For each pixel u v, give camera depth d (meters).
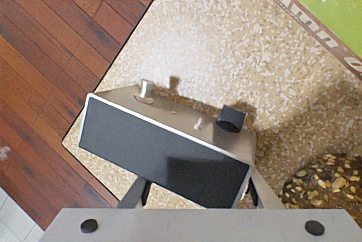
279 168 0.204
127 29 0.973
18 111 1.215
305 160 0.197
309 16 0.136
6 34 1.139
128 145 0.169
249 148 0.168
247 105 0.201
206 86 0.207
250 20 0.187
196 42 0.202
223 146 0.156
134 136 0.166
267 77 0.192
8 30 1.131
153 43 0.212
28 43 1.115
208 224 0.095
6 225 1.417
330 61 0.178
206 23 0.197
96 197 1.191
